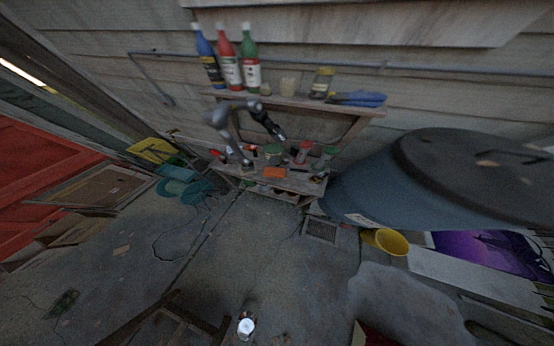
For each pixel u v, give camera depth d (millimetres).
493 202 262
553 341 842
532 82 358
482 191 277
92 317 915
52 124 1000
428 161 339
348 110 444
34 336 859
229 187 1652
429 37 333
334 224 1301
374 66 410
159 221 1365
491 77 372
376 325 887
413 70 408
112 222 1359
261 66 533
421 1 292
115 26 564
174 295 938
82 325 891
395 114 551
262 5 364
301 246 1208
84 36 664
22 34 755
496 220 290
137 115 1306
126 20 529
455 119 501
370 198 500
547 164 322
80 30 641
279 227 1323
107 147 1328
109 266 1110
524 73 333
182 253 1172
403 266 1013
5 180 985
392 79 448
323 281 1042
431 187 318
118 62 755
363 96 437
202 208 1438
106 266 1110
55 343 840
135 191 1557
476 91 412
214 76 523
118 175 1389
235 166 857
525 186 278
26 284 1033
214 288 1015
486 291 883
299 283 1034
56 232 1169
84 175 1191
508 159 331
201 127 1159
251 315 819
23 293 998
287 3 338
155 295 989
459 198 286
